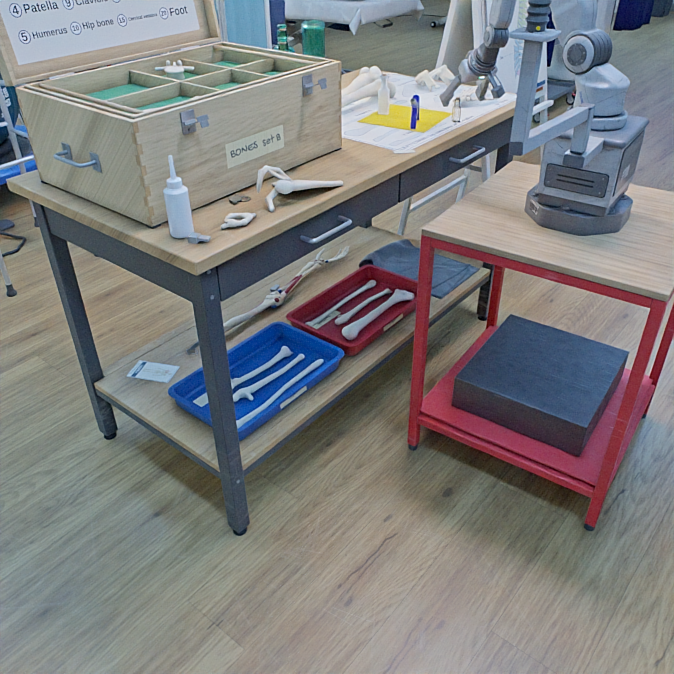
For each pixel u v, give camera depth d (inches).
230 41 138.61
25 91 52.39
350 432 76.55
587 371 69.38
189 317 97.50
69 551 63.35
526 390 66.94
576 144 49.10
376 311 79.26
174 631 56.38
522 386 67.48
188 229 47.78
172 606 58.35
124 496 68.99
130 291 104.04
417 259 92.82
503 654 54.27
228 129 51.83
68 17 56.56
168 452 74.27
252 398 67.75
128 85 59.76
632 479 69.91
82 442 75.81
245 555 62.69
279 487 69.72
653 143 158.72
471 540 63.74
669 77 211.42
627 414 55.59
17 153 116.54
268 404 66.78
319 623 56.80
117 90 58.34
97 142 48.95
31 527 65.80
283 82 54.66
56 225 59.33
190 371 72.41
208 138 50.58
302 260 93.42
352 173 58.43
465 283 87.40
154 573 61.19
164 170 48.44
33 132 54.62
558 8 53.53
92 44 58.63
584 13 52.08
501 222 59.49
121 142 46.90
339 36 276.25
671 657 53.84
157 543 63.98
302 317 79.96
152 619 57.34
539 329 76.01
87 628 56.72
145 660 54.29
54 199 54.54
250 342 73.99
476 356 71.86
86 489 69.87
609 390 67.94
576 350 72.51
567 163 49.89
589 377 68.54
